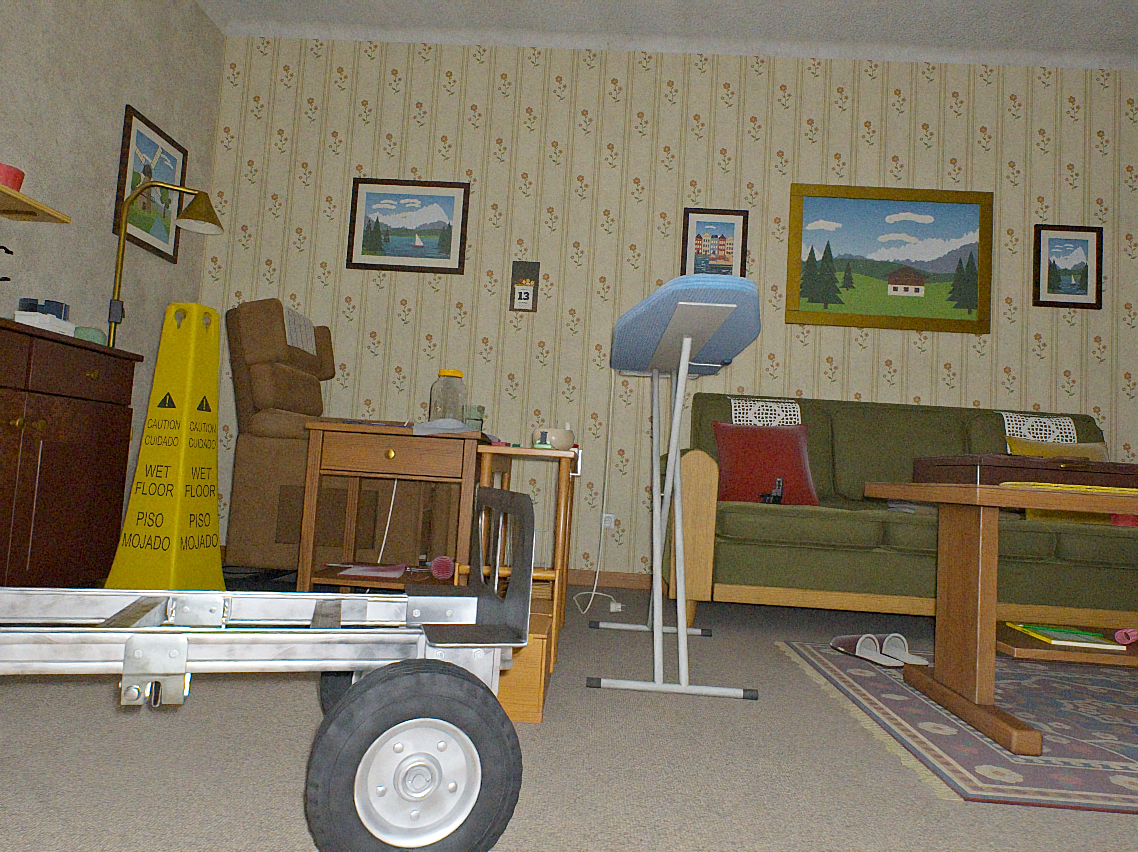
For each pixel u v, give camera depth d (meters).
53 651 0.854
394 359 3.450
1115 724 1.678
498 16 3.398
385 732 0.855
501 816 0.888
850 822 1.111
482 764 0.884
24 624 1.995
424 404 3.430
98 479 2.255
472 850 0.875
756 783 1.235
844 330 3.380
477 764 0.884
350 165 3.524
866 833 1.078
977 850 1.047
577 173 3.479
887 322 3.358
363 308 3.473
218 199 3.537
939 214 3.390
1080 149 3.398
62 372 2.085
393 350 3.453
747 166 3.451
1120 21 3.162
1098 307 3.327
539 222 3.470
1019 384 3.334
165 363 2.093
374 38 3.562
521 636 0.940
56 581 2.110
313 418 2.580
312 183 3.525
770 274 3.411
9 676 1.549
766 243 3.422
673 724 1.508
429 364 3.442
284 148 3.542
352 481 2.425
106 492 2.296
